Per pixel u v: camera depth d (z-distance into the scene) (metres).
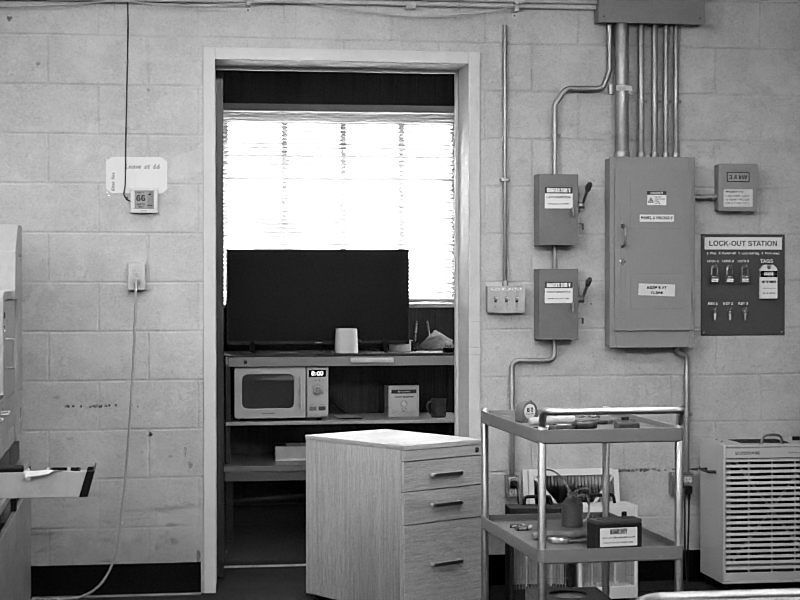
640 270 7.392
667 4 7.418
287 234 9.267
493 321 7.413
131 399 7.058
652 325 7.402
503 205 7.387
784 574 7.224
